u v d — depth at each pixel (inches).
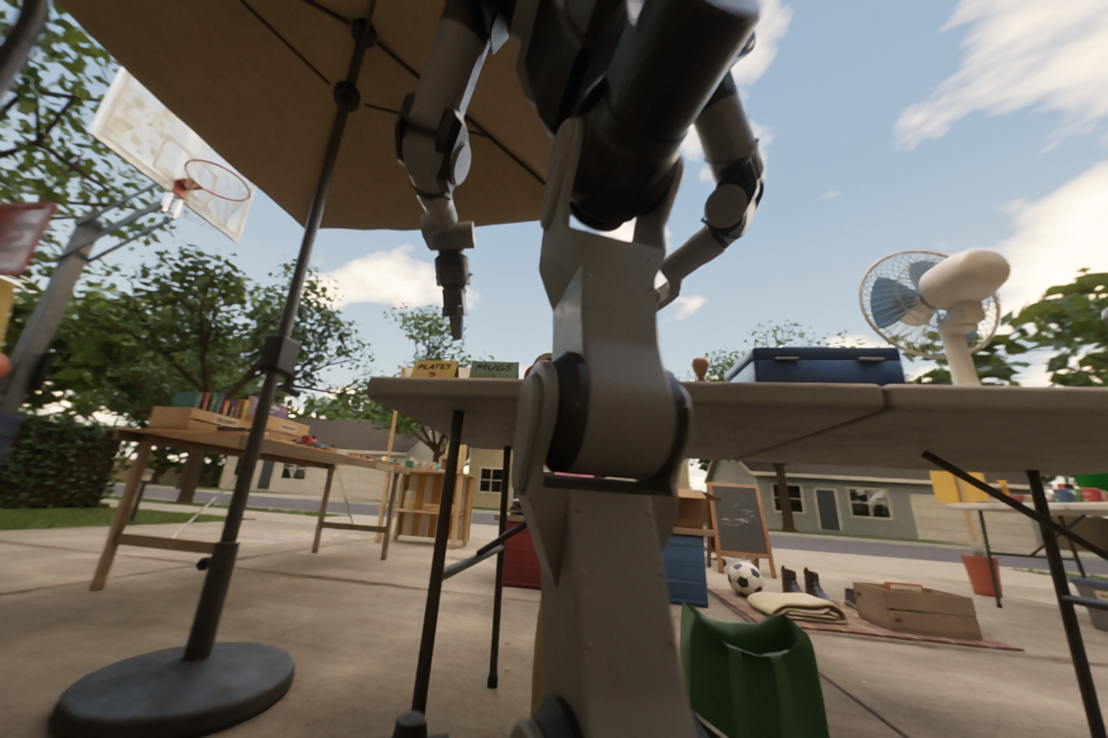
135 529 157.23
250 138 78.76
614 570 15.68
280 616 65.44
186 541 72.74
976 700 51.42
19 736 31.98
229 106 72.46
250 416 98.14
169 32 61.49
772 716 33.15
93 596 69.16
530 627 68.70
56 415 217.18
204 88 68.69
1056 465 38.93
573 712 13.66
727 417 28.88
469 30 25.97
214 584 41.76
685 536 96.68
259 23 64.28
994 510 120.96
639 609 15.16
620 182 20.22
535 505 16.57
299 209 100.62
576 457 16.52
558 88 23.58
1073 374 322.29
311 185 95.16
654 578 15.95
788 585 105.63
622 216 22.13
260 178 87.54
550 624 16.80
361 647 54.87
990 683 57.58
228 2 61.25
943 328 32.55
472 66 26.95
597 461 16.82
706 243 32.86
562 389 16.62
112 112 121.07
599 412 16.13
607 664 13.90
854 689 52.22
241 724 35.58
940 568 225.31
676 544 96.35
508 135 77.82
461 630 64.70
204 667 39.28
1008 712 48.58
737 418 28.97
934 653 69.74
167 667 38.76
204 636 40.49
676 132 18.30
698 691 34.49
